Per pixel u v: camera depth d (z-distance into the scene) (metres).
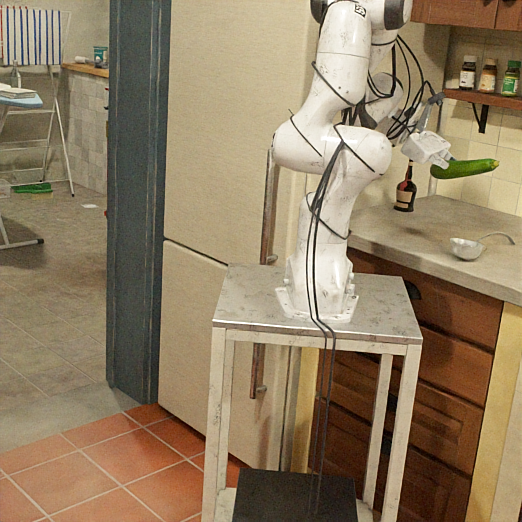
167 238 2.855
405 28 2.377
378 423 2.080
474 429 2.022
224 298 1.756
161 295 2.911
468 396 2.019
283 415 2.505
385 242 2.116
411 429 2.175
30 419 2.865
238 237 2.451
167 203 2.693
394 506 1.750
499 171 2.510
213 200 2.510
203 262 2.601
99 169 5.953
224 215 2.482
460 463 2.072
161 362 2.881
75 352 3.407
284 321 1.656
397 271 2.119
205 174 2.518
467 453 2.050
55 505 2.410
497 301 1.911
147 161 2.727
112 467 2.619
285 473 2.085
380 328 1.656
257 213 2.368
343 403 2.350
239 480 2.041
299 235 1.742
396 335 1.627
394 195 2.572
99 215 5.426
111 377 3.127
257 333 1.641
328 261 1.711
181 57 2.509
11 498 2.427
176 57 2.527
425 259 2.010
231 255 2.490
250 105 2.313
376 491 2.317
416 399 2.147
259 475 2.068
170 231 2.707
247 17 2.262
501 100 2.344
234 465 2.680
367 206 2.493
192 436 2.835
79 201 5.732
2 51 5.645
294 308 1.693
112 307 3.034
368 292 1.856
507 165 2.486
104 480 2.548
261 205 2.350
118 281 2.994
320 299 1.671
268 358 2.441
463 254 1.987
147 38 2.612
